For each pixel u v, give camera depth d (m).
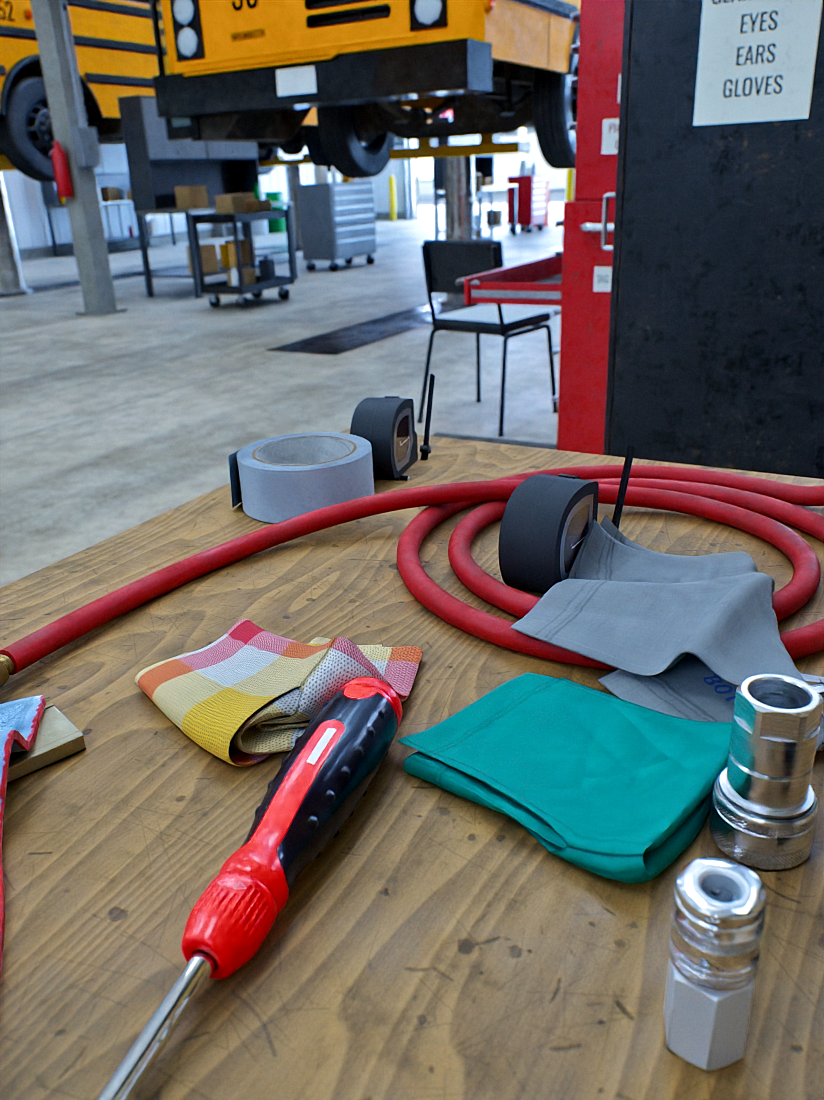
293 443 0.767
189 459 3.930
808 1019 0.280
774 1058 0.268
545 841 0.355
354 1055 0.275
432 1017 0.286
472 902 0.331
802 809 0.333
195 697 0.443
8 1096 0.267
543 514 0.545
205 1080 0.269
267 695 0.421
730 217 1.796
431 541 0.657
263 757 0.416
